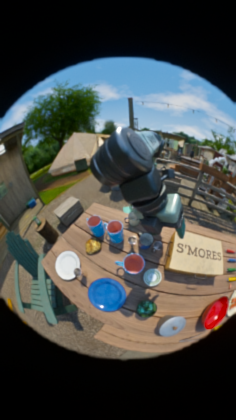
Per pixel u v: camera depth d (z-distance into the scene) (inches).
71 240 20.97
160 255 17.37
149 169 3.79
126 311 8.42
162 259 16.56
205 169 43.86
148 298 10.35
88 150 185.10
